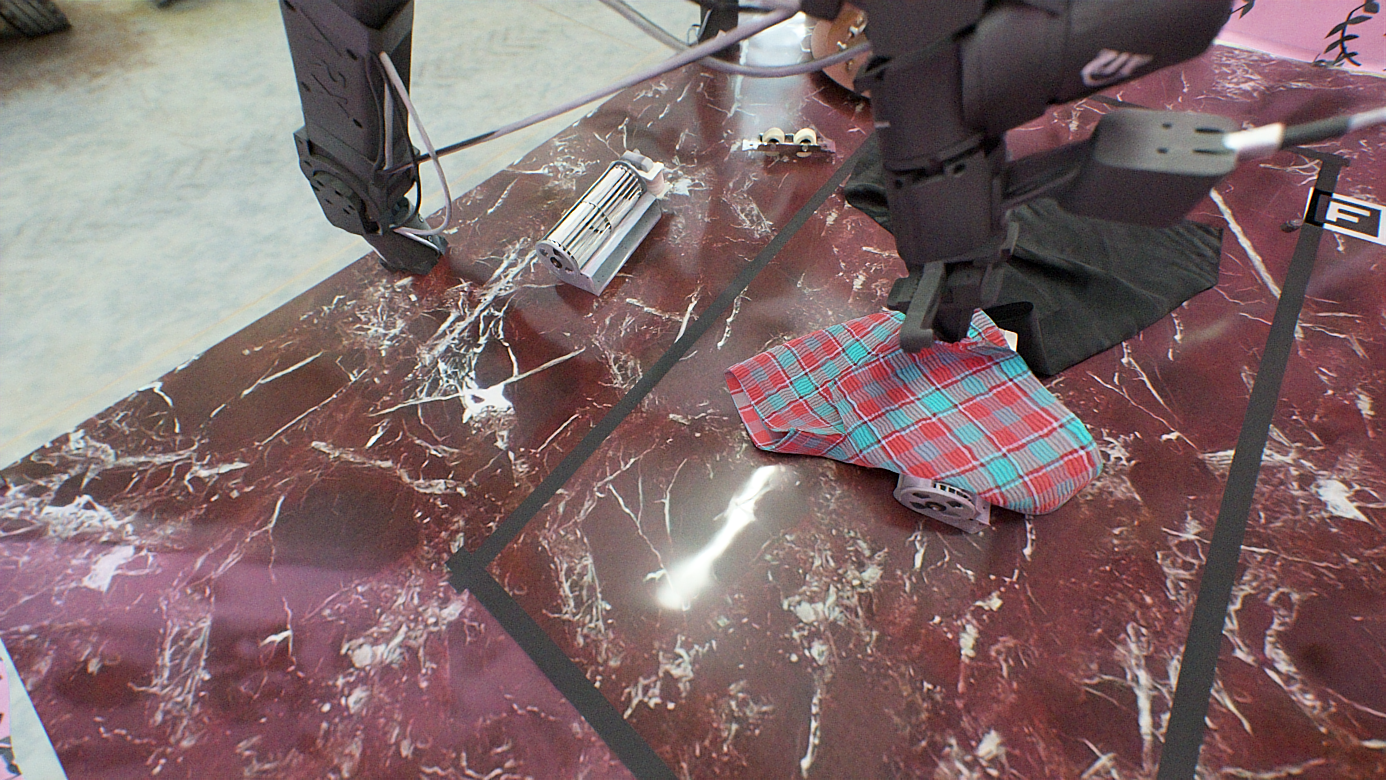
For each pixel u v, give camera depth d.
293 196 1.851
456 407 0.401
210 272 1.651
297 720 0.293
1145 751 0.279
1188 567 0.327
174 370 0.425
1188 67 0.632
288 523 0.354
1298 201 0.502
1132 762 0.277
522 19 2.565
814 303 0.452
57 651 0.317
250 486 0.369
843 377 0.358
